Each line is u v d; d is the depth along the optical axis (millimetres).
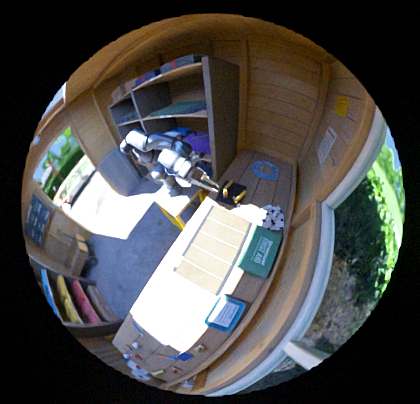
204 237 700
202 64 320
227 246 662
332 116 325
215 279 564
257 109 843
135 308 442
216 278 567
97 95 633
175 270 596
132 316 402
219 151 921
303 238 516
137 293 1155
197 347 308
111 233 1682
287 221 662
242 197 835
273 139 1016
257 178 934
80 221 1871
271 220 694
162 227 1721
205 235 707
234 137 1073
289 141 925
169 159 520
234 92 660
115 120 1086
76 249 1146
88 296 773
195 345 325
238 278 560
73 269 778
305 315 166
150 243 1585
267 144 1103
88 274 1168
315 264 282
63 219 912
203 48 391
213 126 683
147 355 205
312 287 226
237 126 1018
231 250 647
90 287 909
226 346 285
